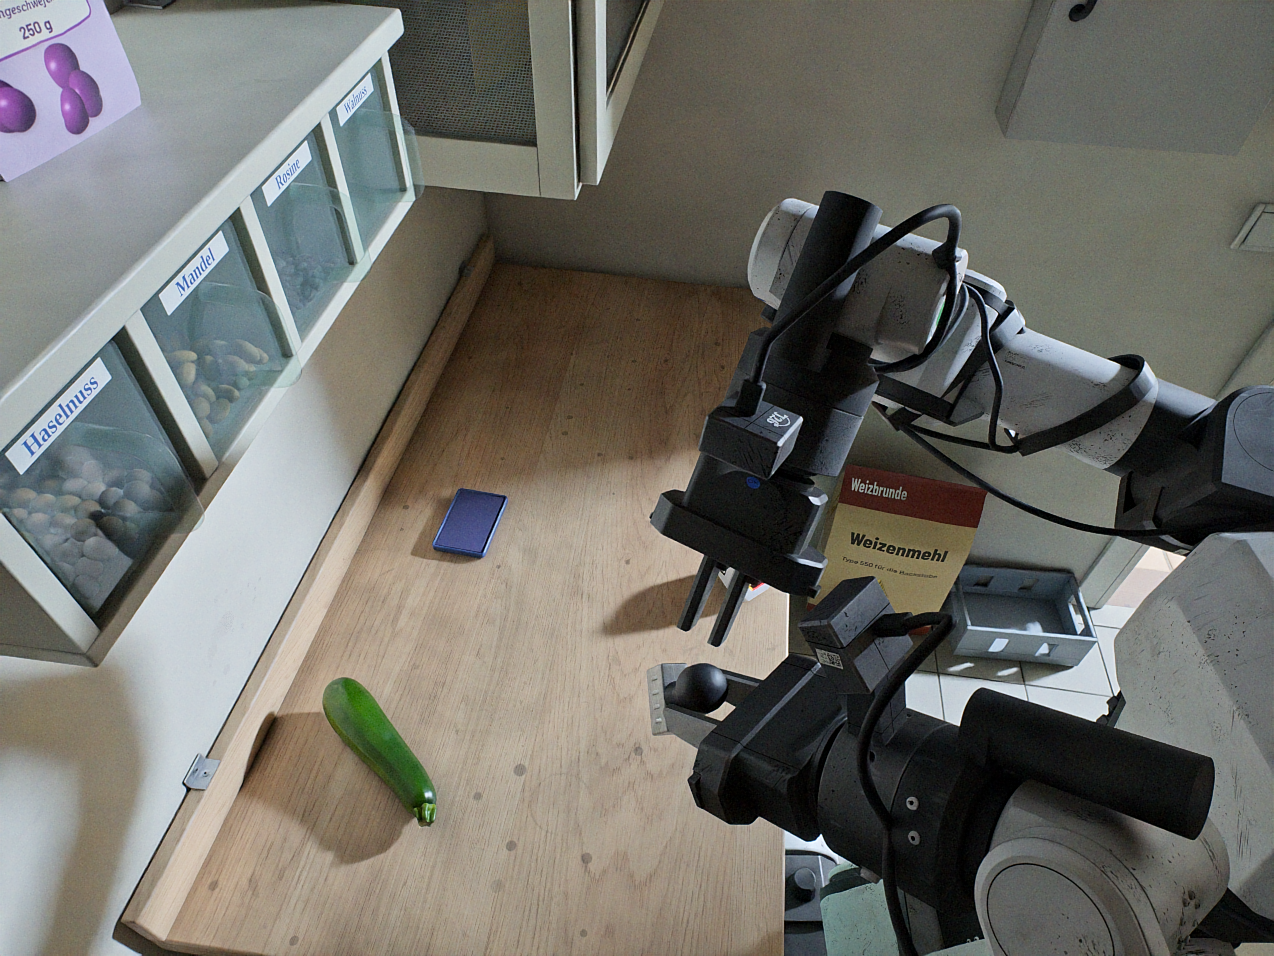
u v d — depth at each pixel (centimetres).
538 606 104.0
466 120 85.4
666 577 107.7
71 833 66.2
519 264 161.9
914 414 70.9
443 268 135.2
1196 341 154.2
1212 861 36.6
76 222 40.7
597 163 78.6
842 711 46.2
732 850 84.3
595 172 79.2
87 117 46.2
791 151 138.3
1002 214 141.3
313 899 80.0
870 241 47.8
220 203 43.9
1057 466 181.0
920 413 70.8
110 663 68.0
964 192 139.4
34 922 63.6
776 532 51.8
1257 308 147.8
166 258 40.2
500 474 119.5
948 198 140.5
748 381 42.3
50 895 64.9
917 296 46.4
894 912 38.1
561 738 92.0
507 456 122.1
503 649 99.5
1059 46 113.2
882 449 184.4
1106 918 31.0
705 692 52.6
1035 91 117.6
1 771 58.5
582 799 87.4
